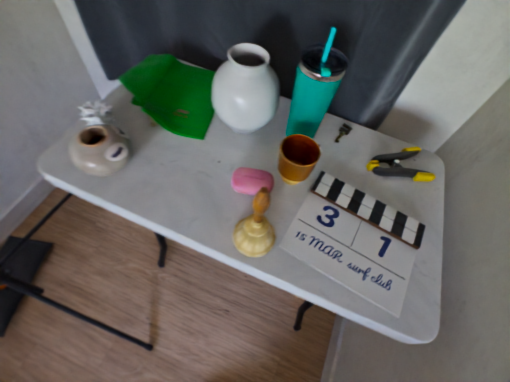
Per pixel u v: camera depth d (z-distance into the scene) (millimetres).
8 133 1011
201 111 647
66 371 938
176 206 517
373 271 487
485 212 539
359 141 658
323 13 607
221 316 1084
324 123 677
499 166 550
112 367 959
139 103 639
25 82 999
